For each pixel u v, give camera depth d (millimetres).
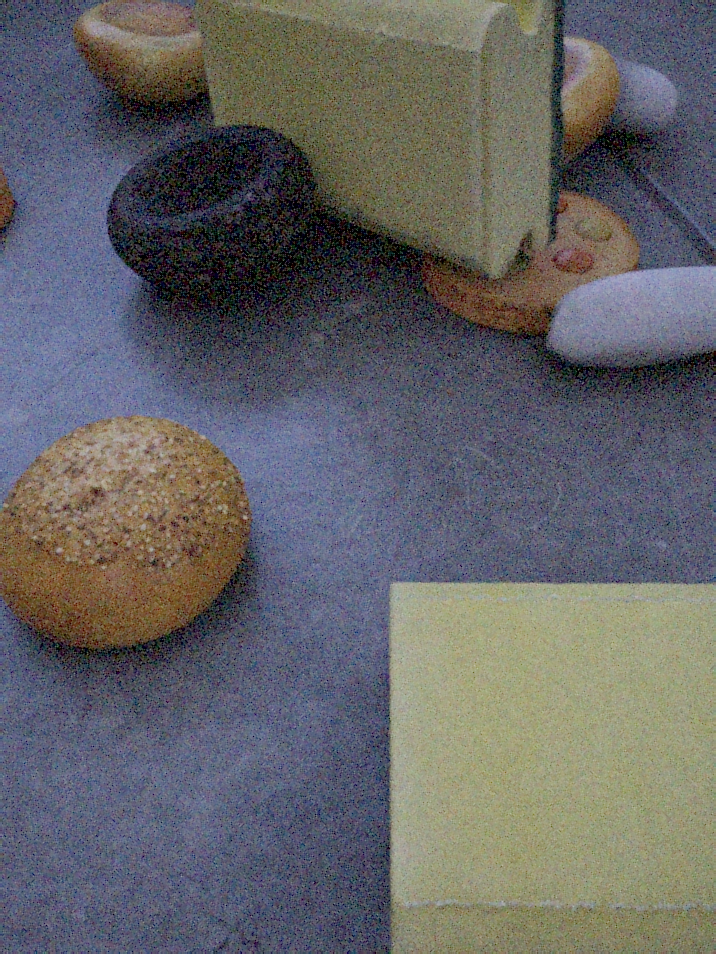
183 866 229
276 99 378
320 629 274
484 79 299
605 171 442
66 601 255
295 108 372
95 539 255
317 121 366
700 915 178
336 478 314
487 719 204
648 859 184
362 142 353
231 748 250
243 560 292
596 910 178
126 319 373
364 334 364
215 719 256
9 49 540
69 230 415
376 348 359
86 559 254
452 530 299
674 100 443
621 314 328
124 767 247
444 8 303
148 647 271
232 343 362
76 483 265
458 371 349
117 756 249
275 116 384
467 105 307
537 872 182
